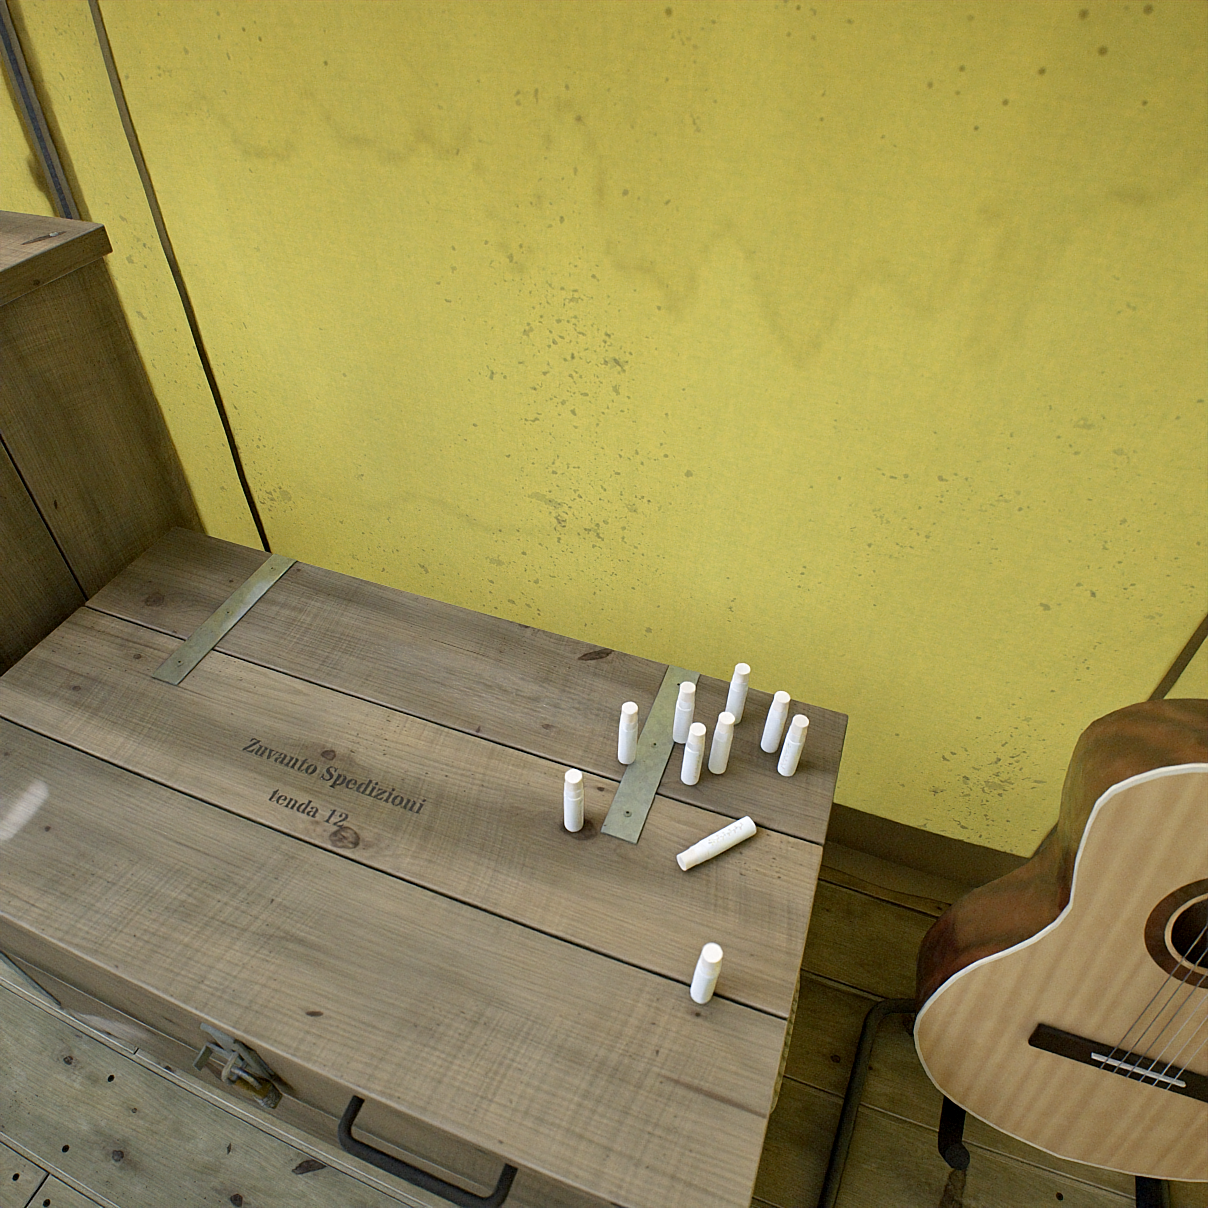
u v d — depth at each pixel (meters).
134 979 0.589
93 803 0.697
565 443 0.906
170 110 0.809
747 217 0.680
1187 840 0.578
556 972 0.603
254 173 0.824
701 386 0.799
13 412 0.818
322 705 0.784
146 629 0.853
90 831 0.677
